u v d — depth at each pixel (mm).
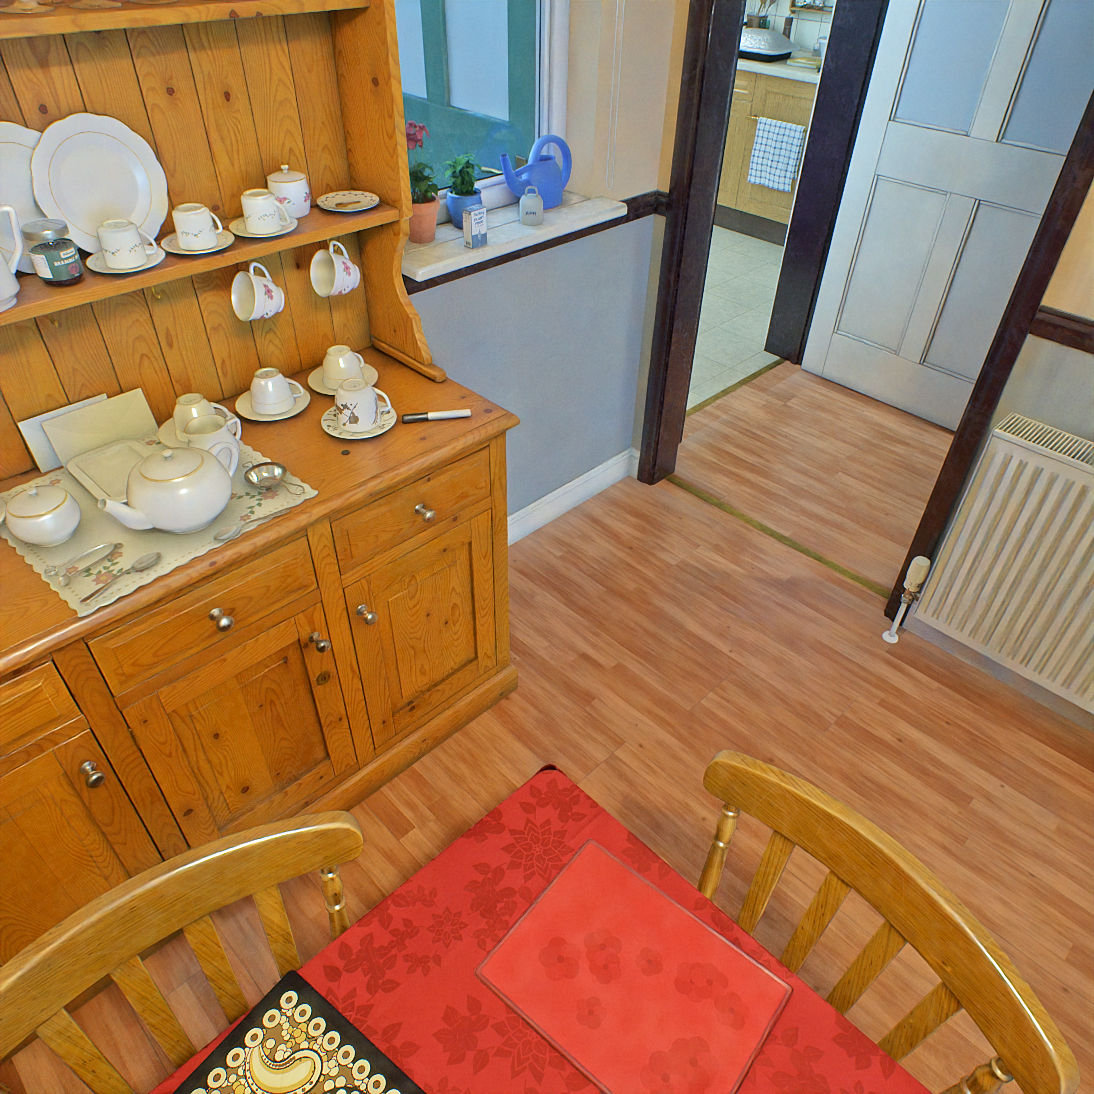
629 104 2107
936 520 2157
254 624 1427
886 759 2032
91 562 1258
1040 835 1880
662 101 2189
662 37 2078
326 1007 870
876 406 3390
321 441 1539
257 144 1456
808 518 2788
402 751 1933
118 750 1345
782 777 1005
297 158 1519
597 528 2721
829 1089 825
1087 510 1758
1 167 1195
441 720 1993
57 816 1322
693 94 2119
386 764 1908
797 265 3449
